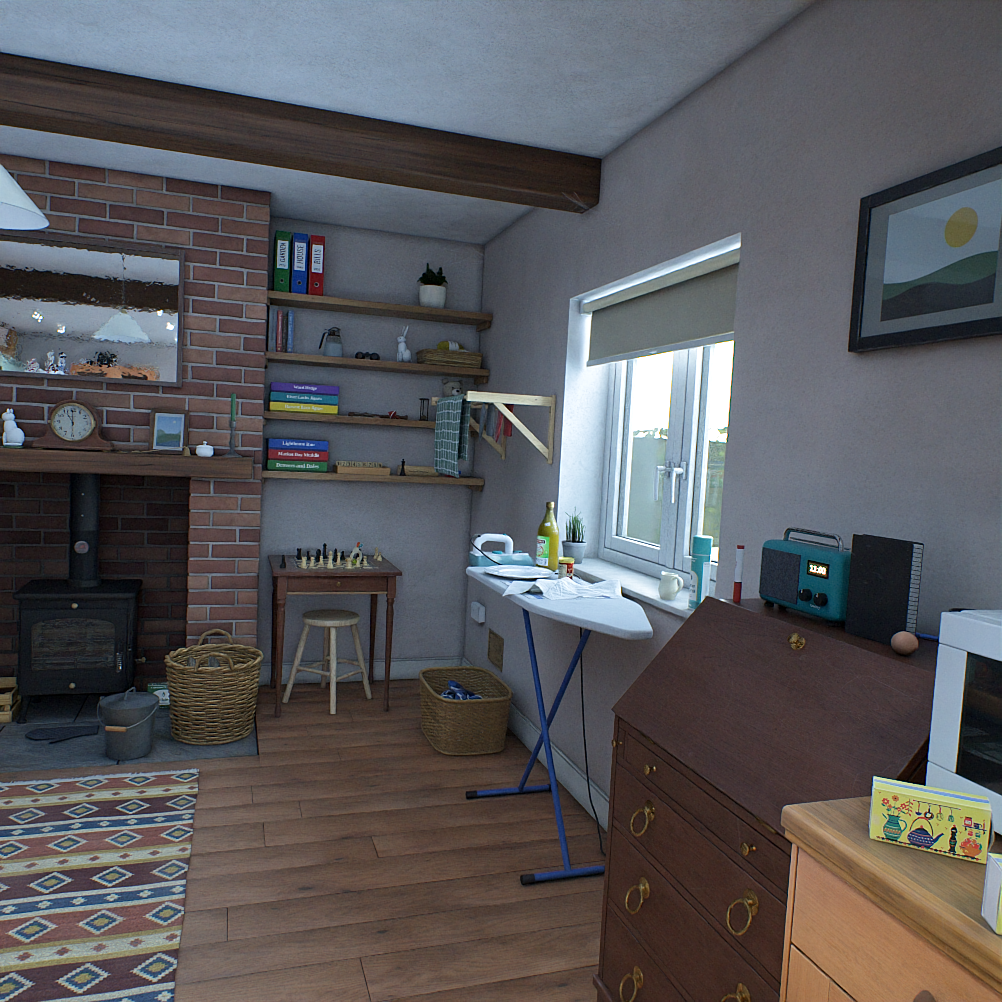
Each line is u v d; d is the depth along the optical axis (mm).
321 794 3098
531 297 3833
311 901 2383
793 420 2027
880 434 1755
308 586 3902
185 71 2561
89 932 2175
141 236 3636
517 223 4051
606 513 3472
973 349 1541
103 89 2587
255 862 2583
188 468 3628
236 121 2717
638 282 3001
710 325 2546
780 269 2091
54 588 3752
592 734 3077
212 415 3798
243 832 2772
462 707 3513
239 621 3916
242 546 3886
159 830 2745
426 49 2336
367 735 3739
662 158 2687
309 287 4090
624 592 2808
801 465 1994
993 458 1494
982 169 1508
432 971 2096
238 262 3770
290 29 2261
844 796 1257
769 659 1605
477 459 4595
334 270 4343
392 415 4326
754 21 2095
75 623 3970
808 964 1050
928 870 924
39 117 2560
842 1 1902
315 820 2885
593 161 3125
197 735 3509
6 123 2627
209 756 3406
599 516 3522
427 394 4559
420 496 4597
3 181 2060
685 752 1585
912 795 971
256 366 3835
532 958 2171
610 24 2147
